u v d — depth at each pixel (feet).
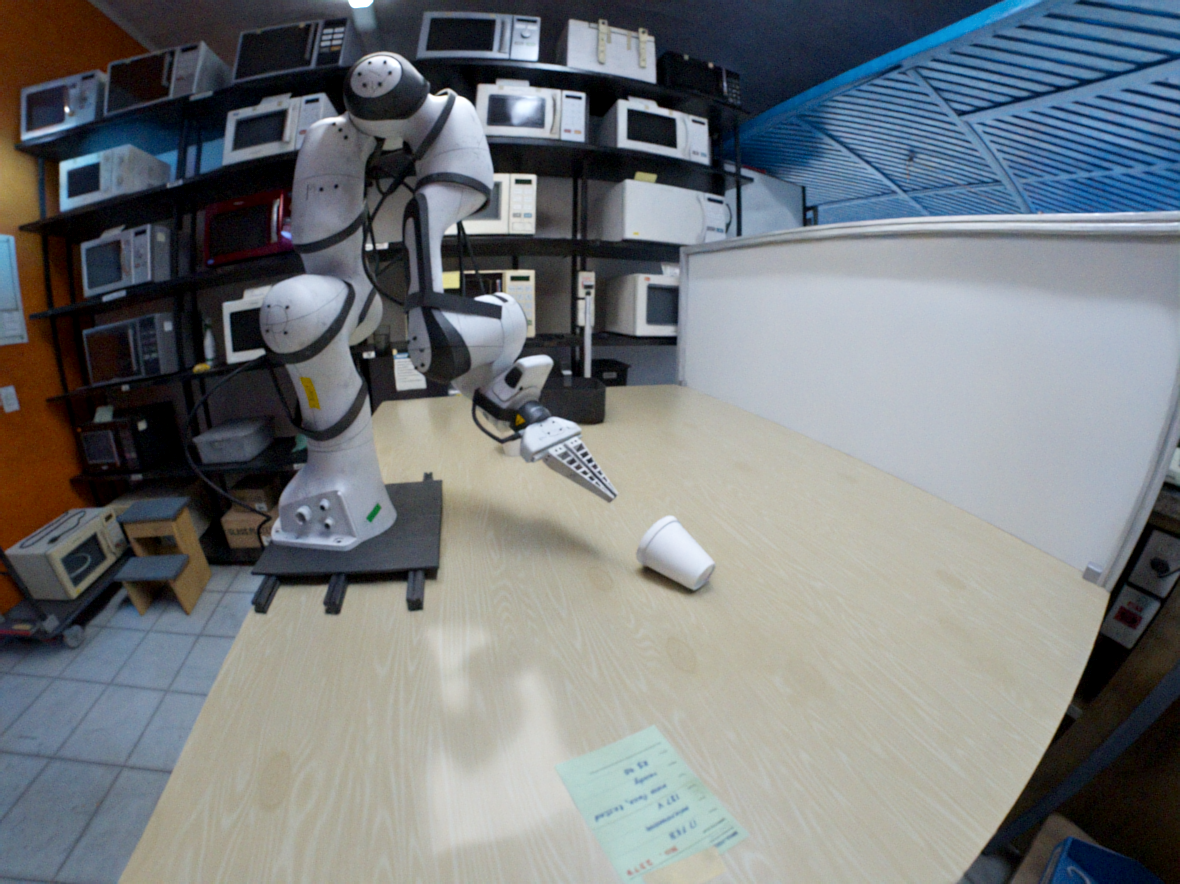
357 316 1.674
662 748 0.937
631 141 5.243
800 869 0.510
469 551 1.942
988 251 1.725
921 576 1.555
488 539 2.060
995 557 1.551
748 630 1.411
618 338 6.171
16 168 1.898
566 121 4.868
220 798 0.519
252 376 5.694
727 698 1.104
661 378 8.174
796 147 6.450
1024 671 0.831
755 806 0.711
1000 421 1.830
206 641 3.374
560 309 7.187
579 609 1.571
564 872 0.571
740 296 4.597
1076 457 1.298
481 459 3.141
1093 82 1.528
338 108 4.560
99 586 2.951
